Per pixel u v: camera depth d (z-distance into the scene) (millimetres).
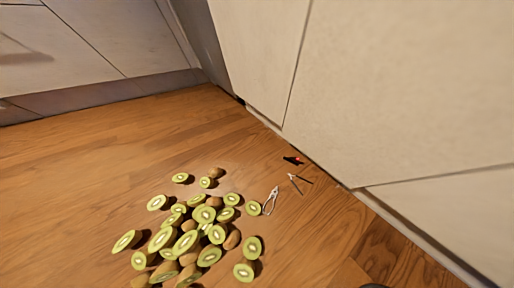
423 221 208
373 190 255
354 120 198
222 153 508
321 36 165
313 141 318
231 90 615
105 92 719
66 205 364
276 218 349
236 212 358
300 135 350
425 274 277
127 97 794
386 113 159
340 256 296
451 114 118
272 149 527
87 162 468
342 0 131
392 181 209
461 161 132
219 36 380
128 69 668
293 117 325
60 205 364
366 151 214
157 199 346
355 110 188
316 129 282
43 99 614
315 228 334
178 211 333
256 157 496
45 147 516
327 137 270
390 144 177
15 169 443
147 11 562
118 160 476
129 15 544
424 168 162
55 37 488
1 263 279
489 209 137
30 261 282
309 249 304
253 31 256
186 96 847
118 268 277
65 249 297
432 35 102
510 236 136
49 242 306
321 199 387
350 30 139
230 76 501
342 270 280
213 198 349
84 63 573
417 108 134
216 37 411
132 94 796
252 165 470
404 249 307
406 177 187
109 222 336
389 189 223
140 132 588
